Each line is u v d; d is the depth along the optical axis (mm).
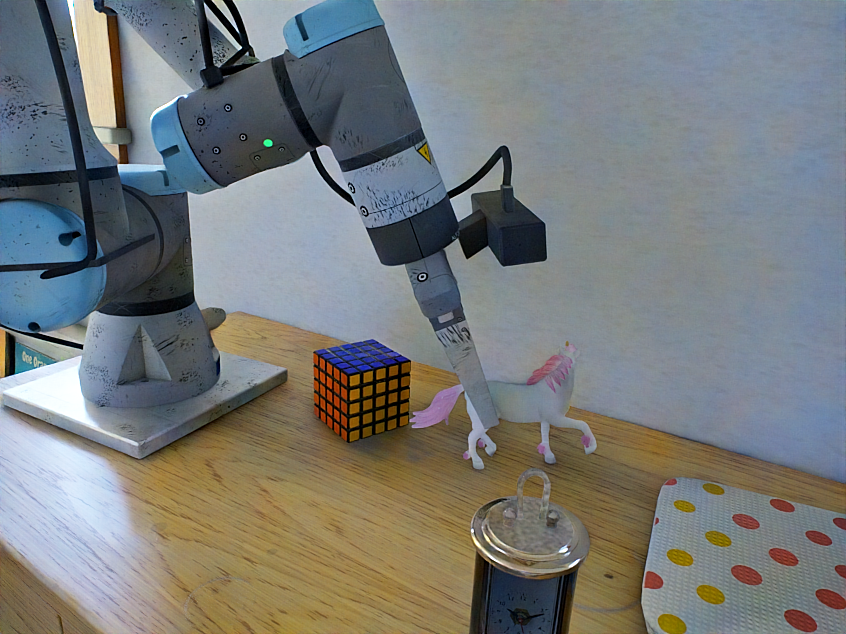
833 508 458
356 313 769
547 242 607
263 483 459
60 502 424
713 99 498
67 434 514
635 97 531
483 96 608
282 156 393
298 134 380
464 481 474
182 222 541
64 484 444
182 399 553
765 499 437
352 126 376
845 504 463
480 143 622
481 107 612
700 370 554
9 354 1347
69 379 584
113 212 419
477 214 435
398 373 533
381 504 441
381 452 511
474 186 637
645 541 413
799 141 472
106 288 414
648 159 537
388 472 482
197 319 574
